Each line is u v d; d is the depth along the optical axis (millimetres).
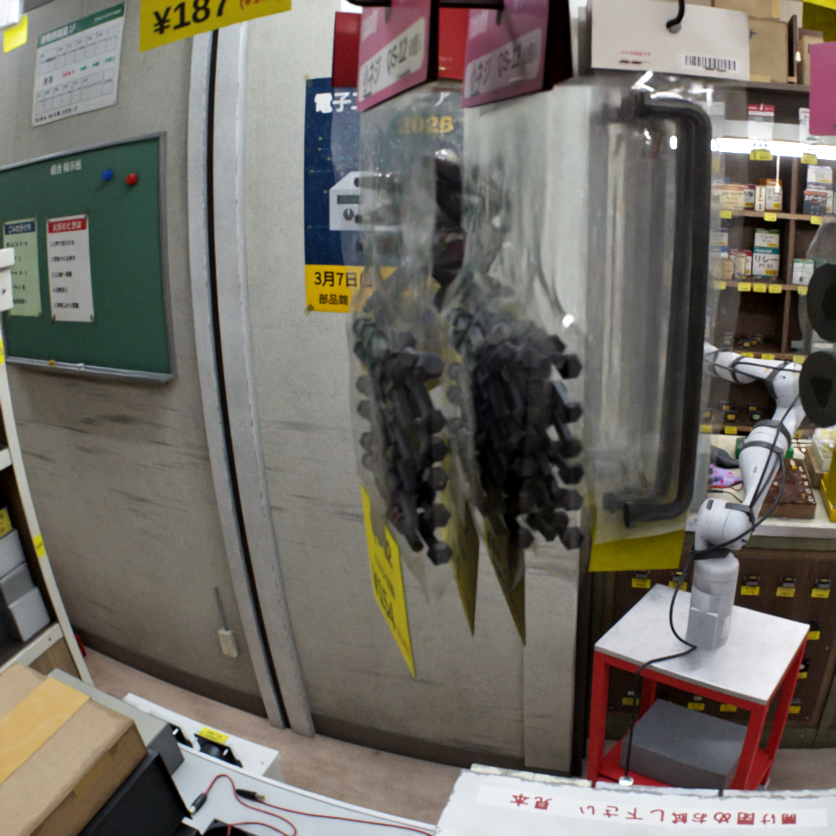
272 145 1499
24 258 1711
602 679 1505
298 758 1806
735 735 1583
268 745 1838
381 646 1783
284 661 1828
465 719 1800
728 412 3456
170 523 1828
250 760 787
